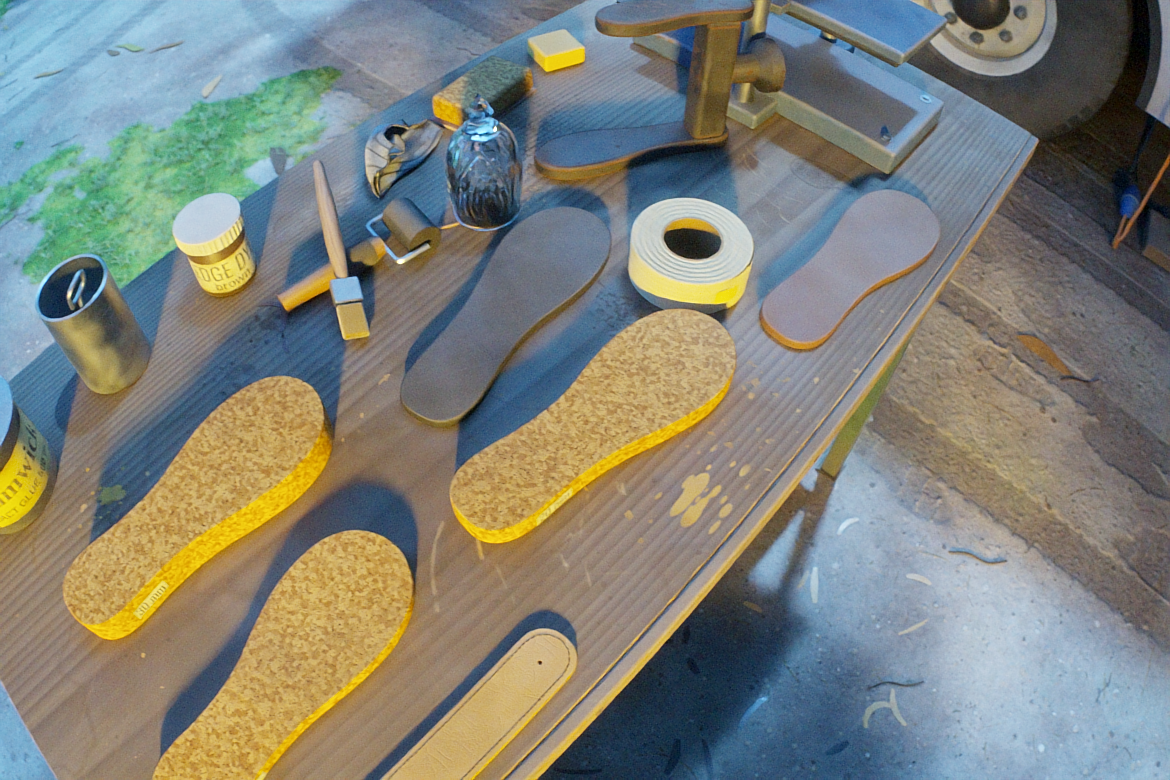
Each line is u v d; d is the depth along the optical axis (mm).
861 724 1189
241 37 2338
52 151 2021
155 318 642
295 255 685
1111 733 1143
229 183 1900
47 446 543
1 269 1734
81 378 603
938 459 1483
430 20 2358
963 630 1279
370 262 663
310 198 729
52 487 537
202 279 637
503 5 2414
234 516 508
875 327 654
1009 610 1298
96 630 459
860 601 1317
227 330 635
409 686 477
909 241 704
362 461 569
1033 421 1539
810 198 744
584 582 522
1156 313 1743
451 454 575
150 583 476
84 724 438
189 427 580
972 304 1722
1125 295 1772
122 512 534
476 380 602
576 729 466
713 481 568
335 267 635
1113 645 1244
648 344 611
